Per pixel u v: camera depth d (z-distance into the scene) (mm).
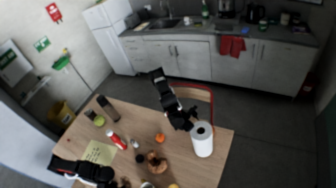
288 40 1161
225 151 832
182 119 650
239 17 1551
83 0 2137
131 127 1104
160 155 908
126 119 1168
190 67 2077
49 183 1182
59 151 1090
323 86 1393
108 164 930
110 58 2659
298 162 1226
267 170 1284
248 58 1559
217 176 749
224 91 2100
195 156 856
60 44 2031
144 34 1920
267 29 1354
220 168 774
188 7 1927
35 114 1867
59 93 2209
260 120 1669
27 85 1689
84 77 2610
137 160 890
